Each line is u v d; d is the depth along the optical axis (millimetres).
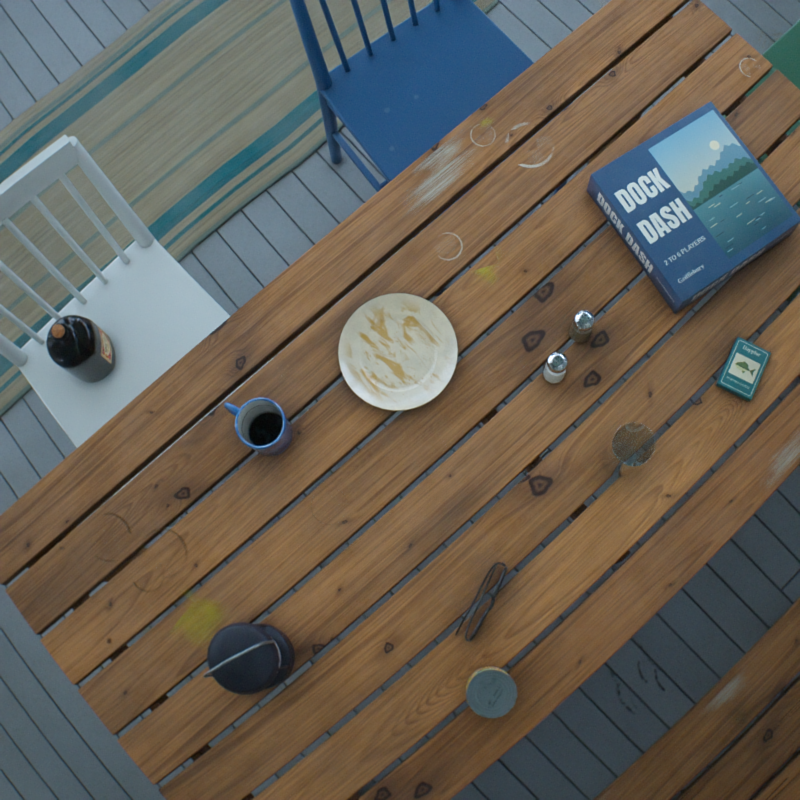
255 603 1603
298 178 2693
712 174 1795
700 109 1842
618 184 1789
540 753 2170
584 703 2211
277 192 2675
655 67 1953
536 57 2814
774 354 1748
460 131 1905
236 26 2851
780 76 1946
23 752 2144
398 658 1571
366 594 1610
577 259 1815
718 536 1637
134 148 2717
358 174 2692
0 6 2909
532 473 1681
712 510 1653
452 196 1860
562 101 1927
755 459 1683
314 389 1734
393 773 1501
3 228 2636
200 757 1506
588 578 1616
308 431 1708
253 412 1677
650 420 1710
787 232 1777
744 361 1726
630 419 1711
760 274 1801
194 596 1605
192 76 2795
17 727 2167
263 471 1683
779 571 2314
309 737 1522
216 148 2714
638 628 1585
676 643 2259
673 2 2007
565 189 1863
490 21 2328
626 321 1773
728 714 1794
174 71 2801
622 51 1966
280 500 1666
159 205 2656
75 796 2109
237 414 1622
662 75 1946
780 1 2884
